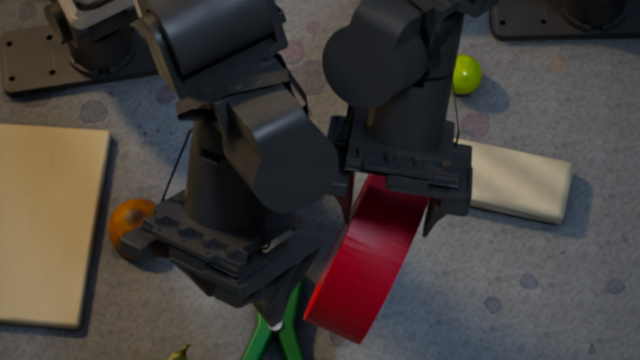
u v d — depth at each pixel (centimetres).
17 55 163.0
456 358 148.5
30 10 166.6
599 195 155.2
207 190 112.1
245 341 149.9
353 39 110.5
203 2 104.5
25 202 155.5
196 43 104.6
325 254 153.5
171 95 161.6
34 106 161.6
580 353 148.3
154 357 149.5
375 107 119.6
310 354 149.1
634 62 161.5
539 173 154.0
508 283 151.5
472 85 158.1
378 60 110.2
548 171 154.0
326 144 104.7
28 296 151.2
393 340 149.5
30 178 156.7
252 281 111.5
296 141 103.6
